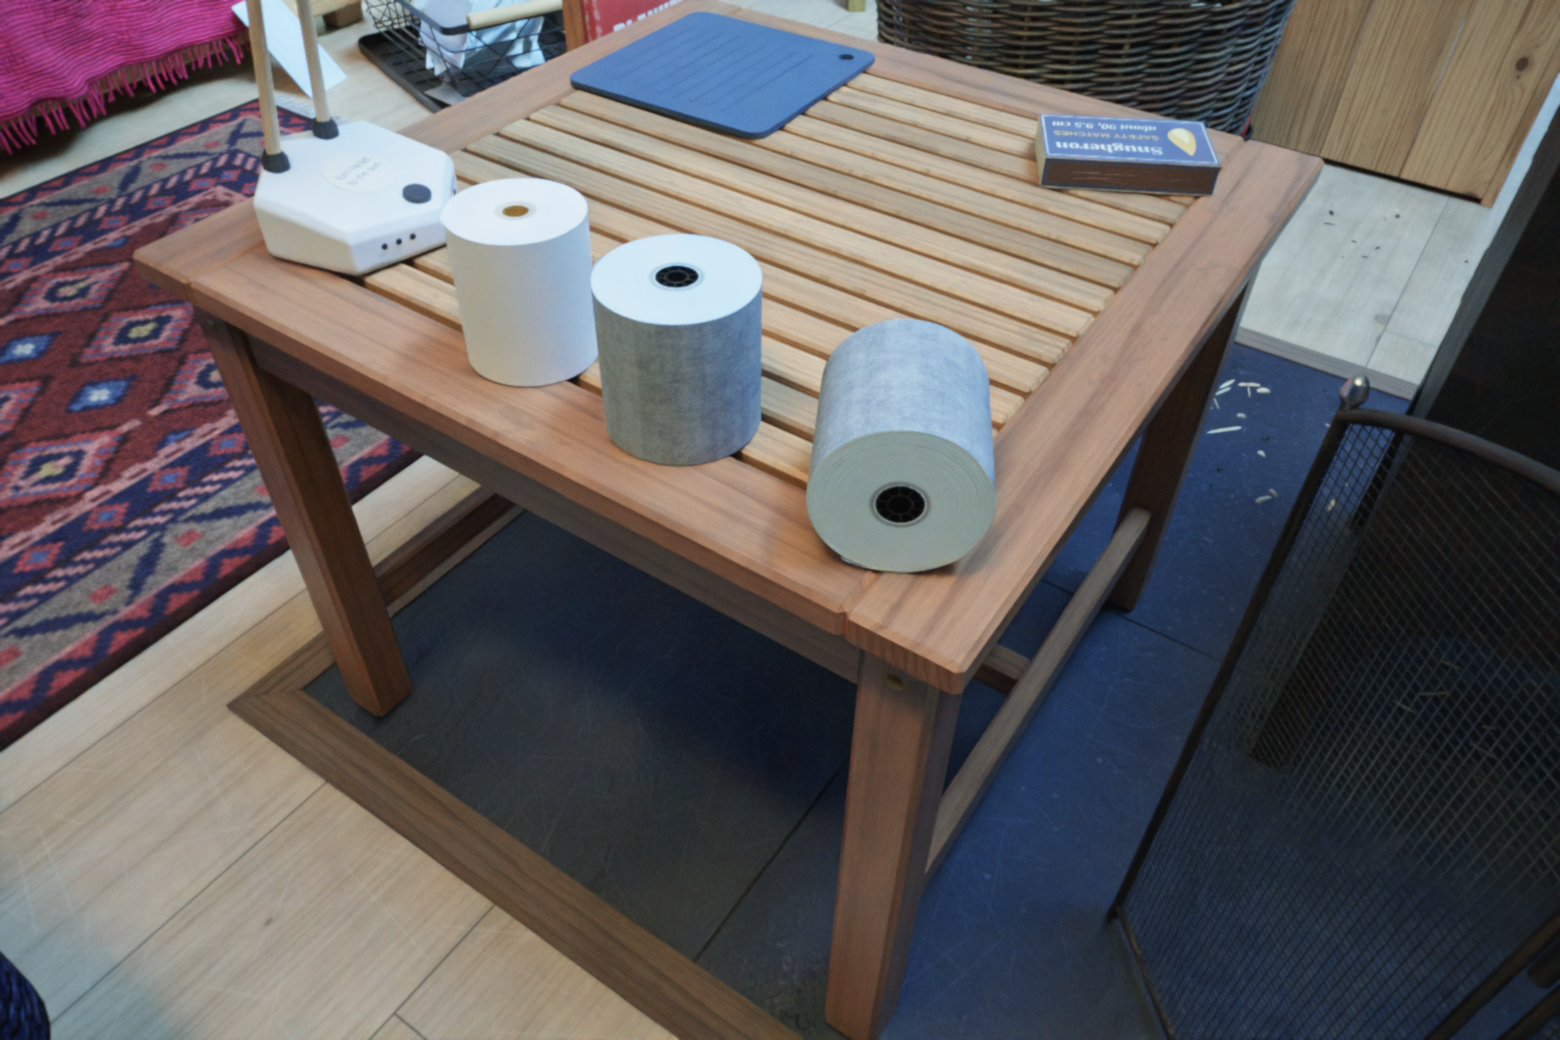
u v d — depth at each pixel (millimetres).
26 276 1458
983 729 954
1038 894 845
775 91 834
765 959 804
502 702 966
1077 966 804
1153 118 821
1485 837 887
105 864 860
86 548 1099
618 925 819
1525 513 687
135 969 801
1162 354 601
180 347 1349
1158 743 947
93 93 1669
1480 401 664
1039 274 661
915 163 764
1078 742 946
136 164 1684
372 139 687
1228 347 862
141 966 803
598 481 519
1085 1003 785
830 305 632
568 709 962
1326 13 1651
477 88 1875
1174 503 981
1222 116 1216
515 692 974
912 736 512
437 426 568
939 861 746
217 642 1022
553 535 1117
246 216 693
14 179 1661
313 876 856
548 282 535
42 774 917
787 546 490
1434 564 741
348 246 626
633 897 837
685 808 893
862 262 672
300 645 1021
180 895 842
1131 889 798
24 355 1331
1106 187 737
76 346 1346
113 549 1099
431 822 878
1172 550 1117
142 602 1044
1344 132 1729
